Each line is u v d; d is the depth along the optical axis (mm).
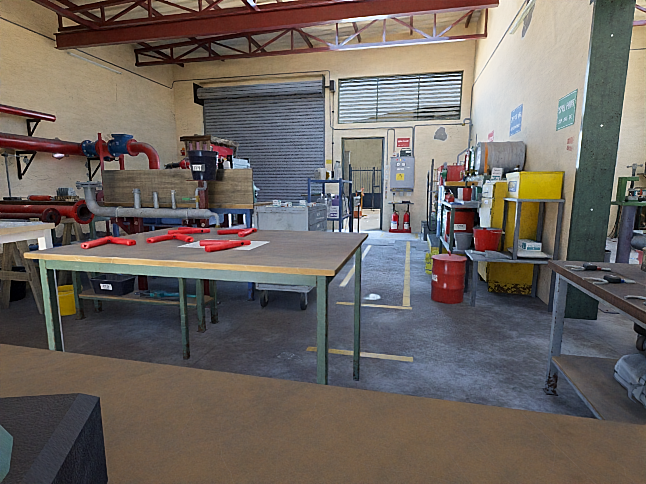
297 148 8848
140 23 5854
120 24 5893
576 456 106
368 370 2033
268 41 7957
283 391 139
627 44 2513
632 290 1258
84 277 4087
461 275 3176
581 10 2746
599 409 1348
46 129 6040
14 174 5579
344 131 8410
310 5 5085
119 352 2243
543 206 3272
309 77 8587
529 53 3956
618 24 2507
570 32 2926
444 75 7901
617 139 2608
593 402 1392
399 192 8305
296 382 145
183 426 118
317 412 126
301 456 105
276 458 105
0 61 5331
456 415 125
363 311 3000
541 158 3467
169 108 9069
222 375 150
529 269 3437
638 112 7099
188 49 8187
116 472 99
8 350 173
